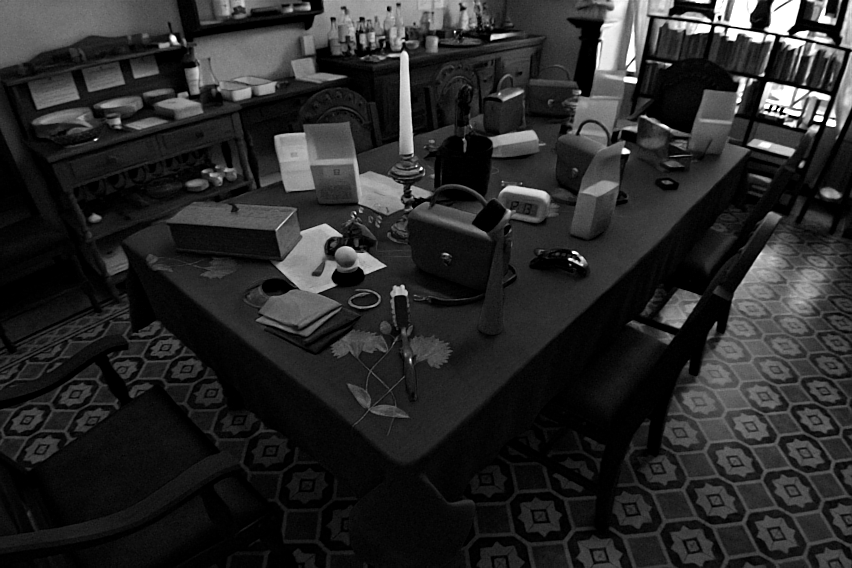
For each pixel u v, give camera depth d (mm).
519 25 4123
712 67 2367
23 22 1863
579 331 1067
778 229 2850
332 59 2971
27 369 1924
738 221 2932
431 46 3074
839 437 1576
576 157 1436
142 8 2205
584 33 3393
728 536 1318
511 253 1225
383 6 3235
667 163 1515
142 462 1035
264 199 1513
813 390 1767
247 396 1110
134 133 2003
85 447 1060
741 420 1667
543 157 1786
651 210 1419
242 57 2702
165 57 2367
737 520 1357
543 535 1356
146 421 1129
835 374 1831
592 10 3294
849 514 1330
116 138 1957
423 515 767
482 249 994
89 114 2041
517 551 1320
